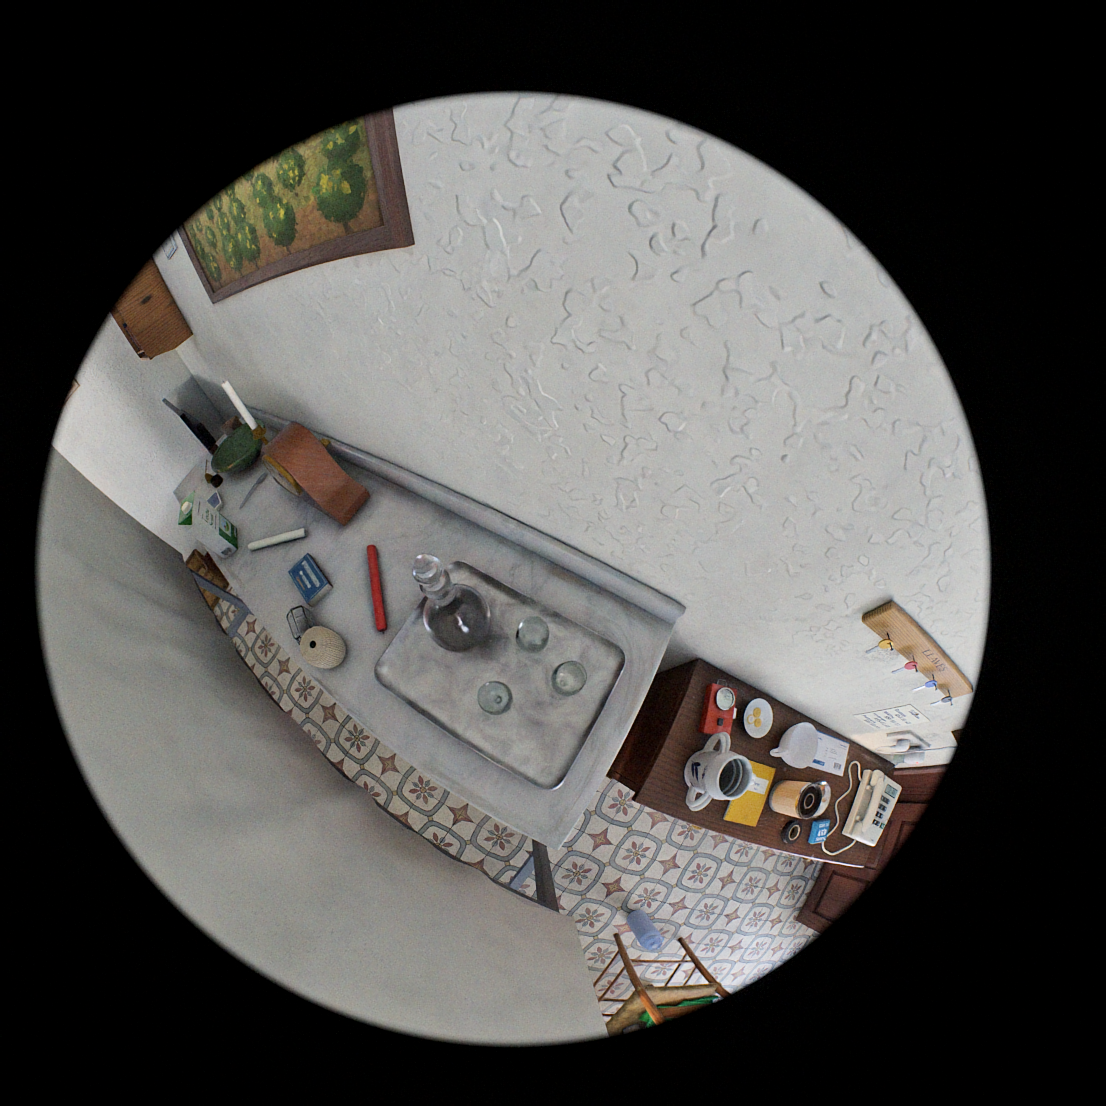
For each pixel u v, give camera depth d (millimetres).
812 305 111
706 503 331
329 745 1256
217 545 614
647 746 641
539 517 561
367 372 450
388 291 288
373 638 569
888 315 70
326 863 316
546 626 570
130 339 559
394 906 295
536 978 235
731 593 423
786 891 738
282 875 231
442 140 105
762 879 820
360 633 574
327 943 159
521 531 595
